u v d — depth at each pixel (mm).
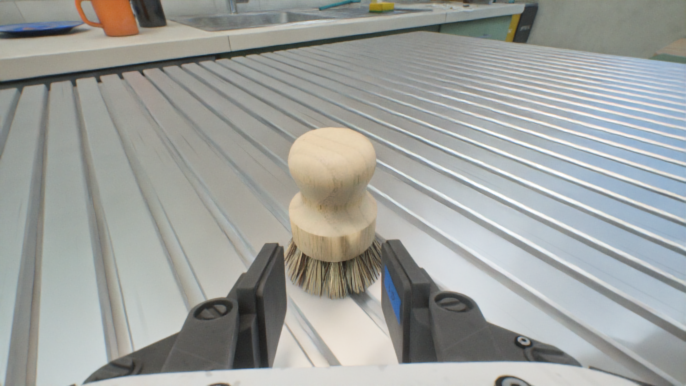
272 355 93
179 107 410
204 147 306
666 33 1674
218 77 533
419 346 78
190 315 72
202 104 451
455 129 337
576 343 138
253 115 396
